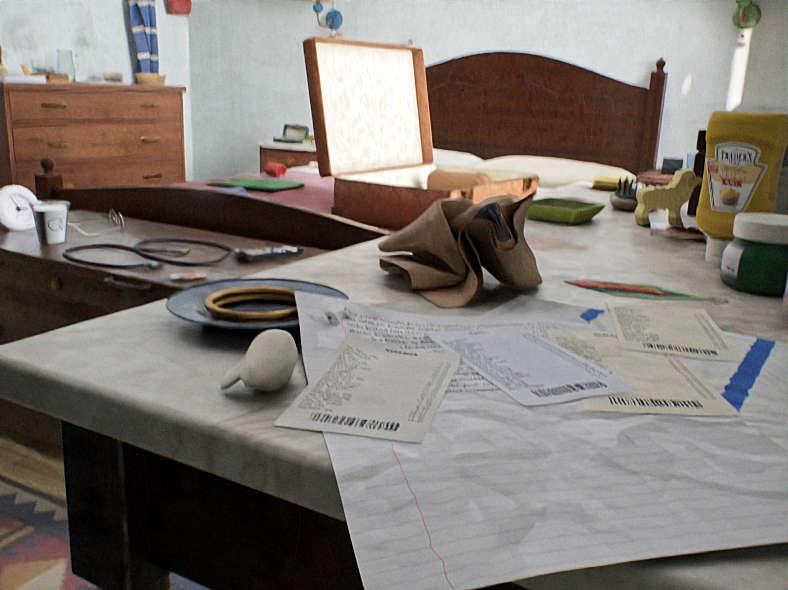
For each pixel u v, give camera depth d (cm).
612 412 40.6
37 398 44.4
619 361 47.9
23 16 376.8
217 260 173.3
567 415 40.0
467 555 28.6
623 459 35.5
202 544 47.0
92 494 48.7
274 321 51.0
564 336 52.5
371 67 248.7
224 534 45.8
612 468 34.6
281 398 41.2
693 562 28.2
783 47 313.3
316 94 222.6
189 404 40.0
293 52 431.3
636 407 41.2
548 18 357.3
